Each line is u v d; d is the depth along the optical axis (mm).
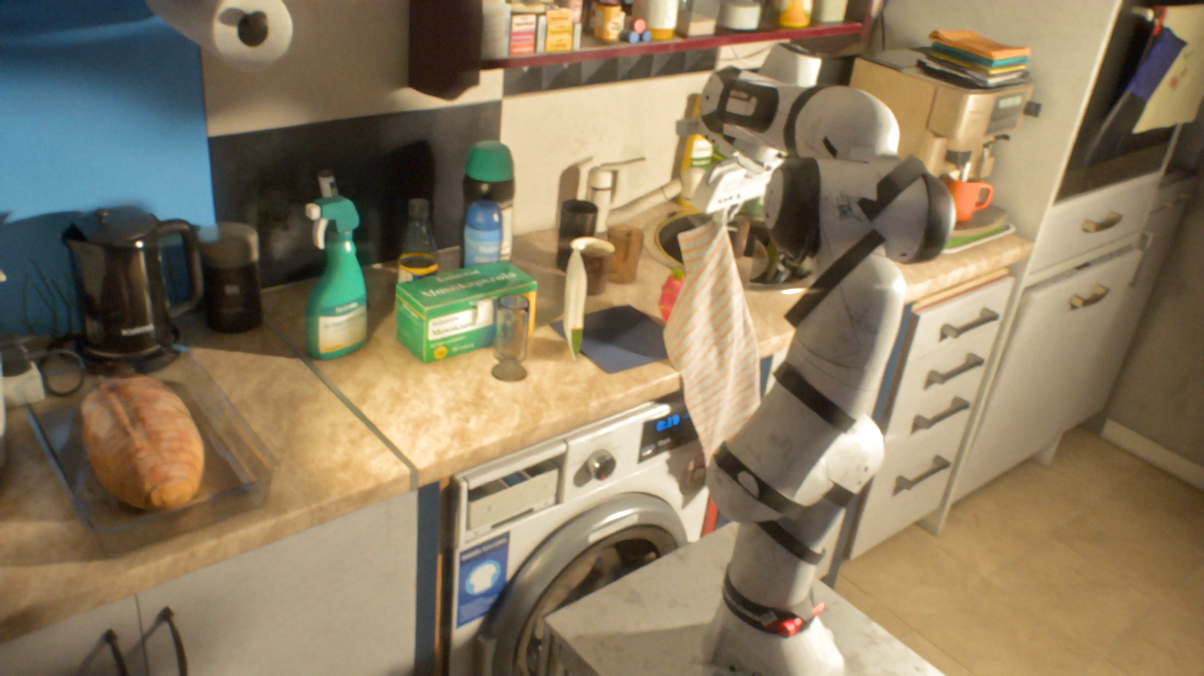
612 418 1740
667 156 2369
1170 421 3272
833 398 1157
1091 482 3217
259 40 1336
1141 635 2629
